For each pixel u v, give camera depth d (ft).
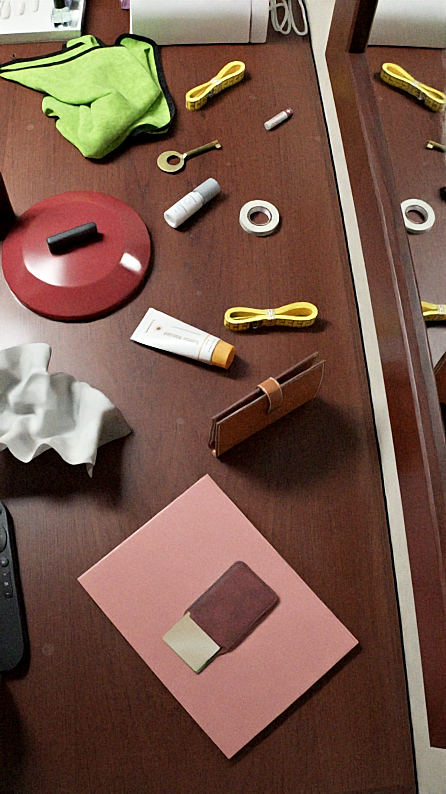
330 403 2.759
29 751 2.278
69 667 2.384
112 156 3.132
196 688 2.349
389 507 2.637
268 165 3.145
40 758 2.271
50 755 2.277
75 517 2.568
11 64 3.308
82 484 2.612
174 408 2.728
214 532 2.538
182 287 2.909
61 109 3.131
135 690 2.367
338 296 2.924
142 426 2.698
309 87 3.327
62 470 2.627
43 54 3.352
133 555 2.498
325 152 3.195
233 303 2.893
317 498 2.628
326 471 2.665
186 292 2.902
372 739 2.336
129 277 2.856
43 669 2.377
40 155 3.124
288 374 2.479
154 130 3.119
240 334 2.846
